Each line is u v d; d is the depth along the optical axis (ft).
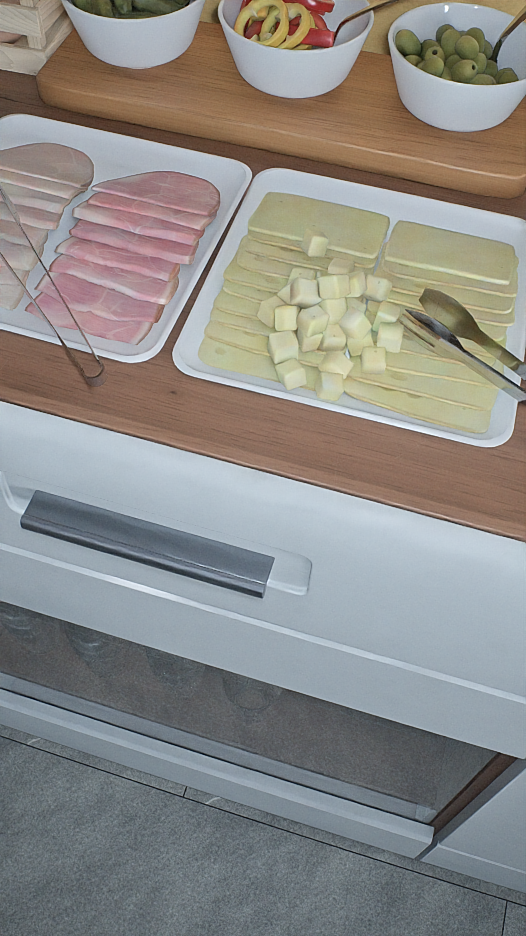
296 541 1.580
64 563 2.022
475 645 1.708
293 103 2.063
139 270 1.709
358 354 1.616
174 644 2.224
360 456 1.554
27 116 2.032
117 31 1.951
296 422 1.593
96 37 1.992
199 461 1.540
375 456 1.555
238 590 1.661
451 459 1.556
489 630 1.638
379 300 1.667
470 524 1.481
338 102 2.071
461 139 2.002
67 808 3.702
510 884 3.354
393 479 1.527
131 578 1.952
